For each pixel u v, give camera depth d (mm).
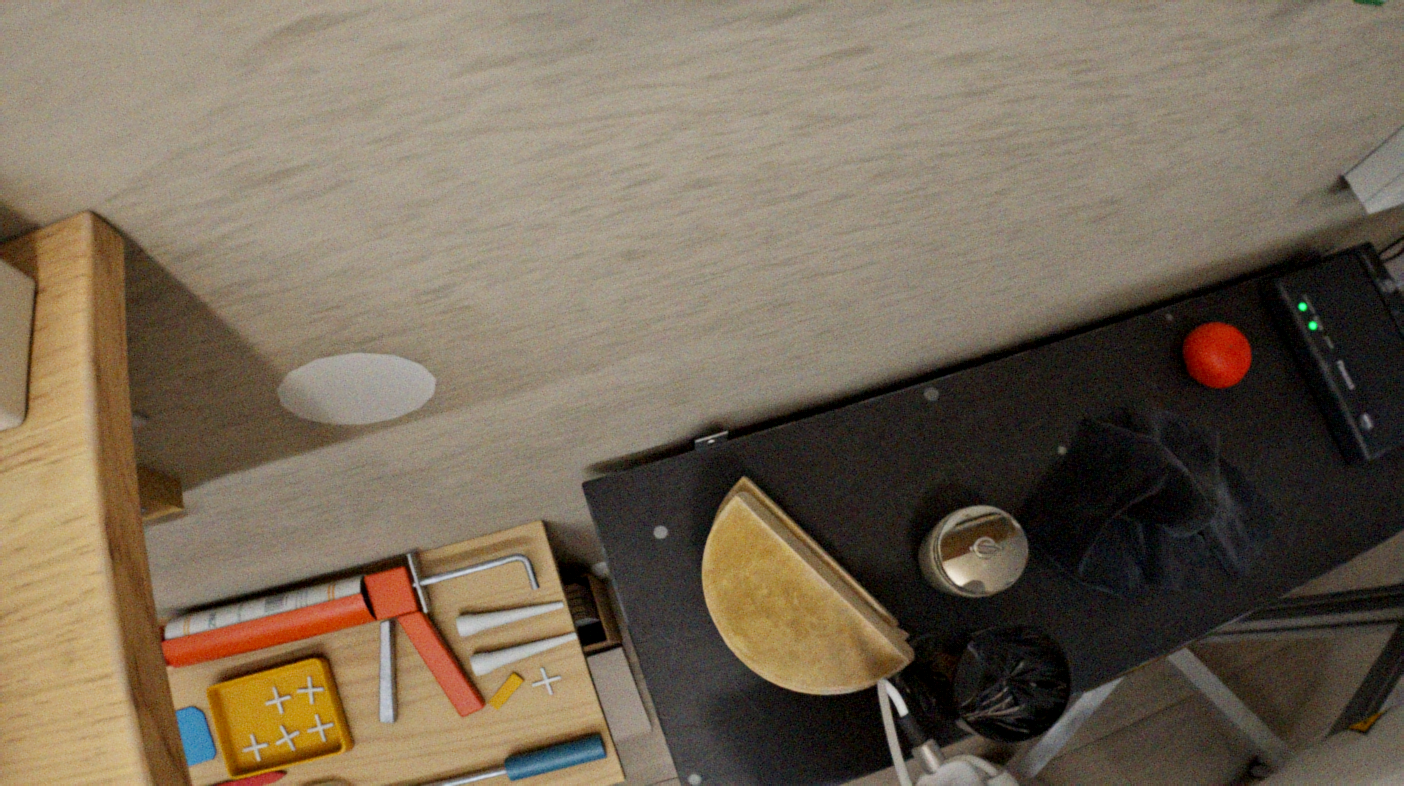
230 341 293
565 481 670
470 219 271
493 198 263
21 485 168
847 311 476
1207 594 578
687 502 608
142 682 159
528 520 780
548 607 755
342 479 493
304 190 226
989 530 523
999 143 328
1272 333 655
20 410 170
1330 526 594
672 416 578
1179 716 1264
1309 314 627
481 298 327
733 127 266
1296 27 292
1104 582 569
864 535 599
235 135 195
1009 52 264
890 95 272
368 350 339
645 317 397
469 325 347
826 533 600
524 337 376
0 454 170
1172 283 662
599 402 500
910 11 230
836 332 508
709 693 560
